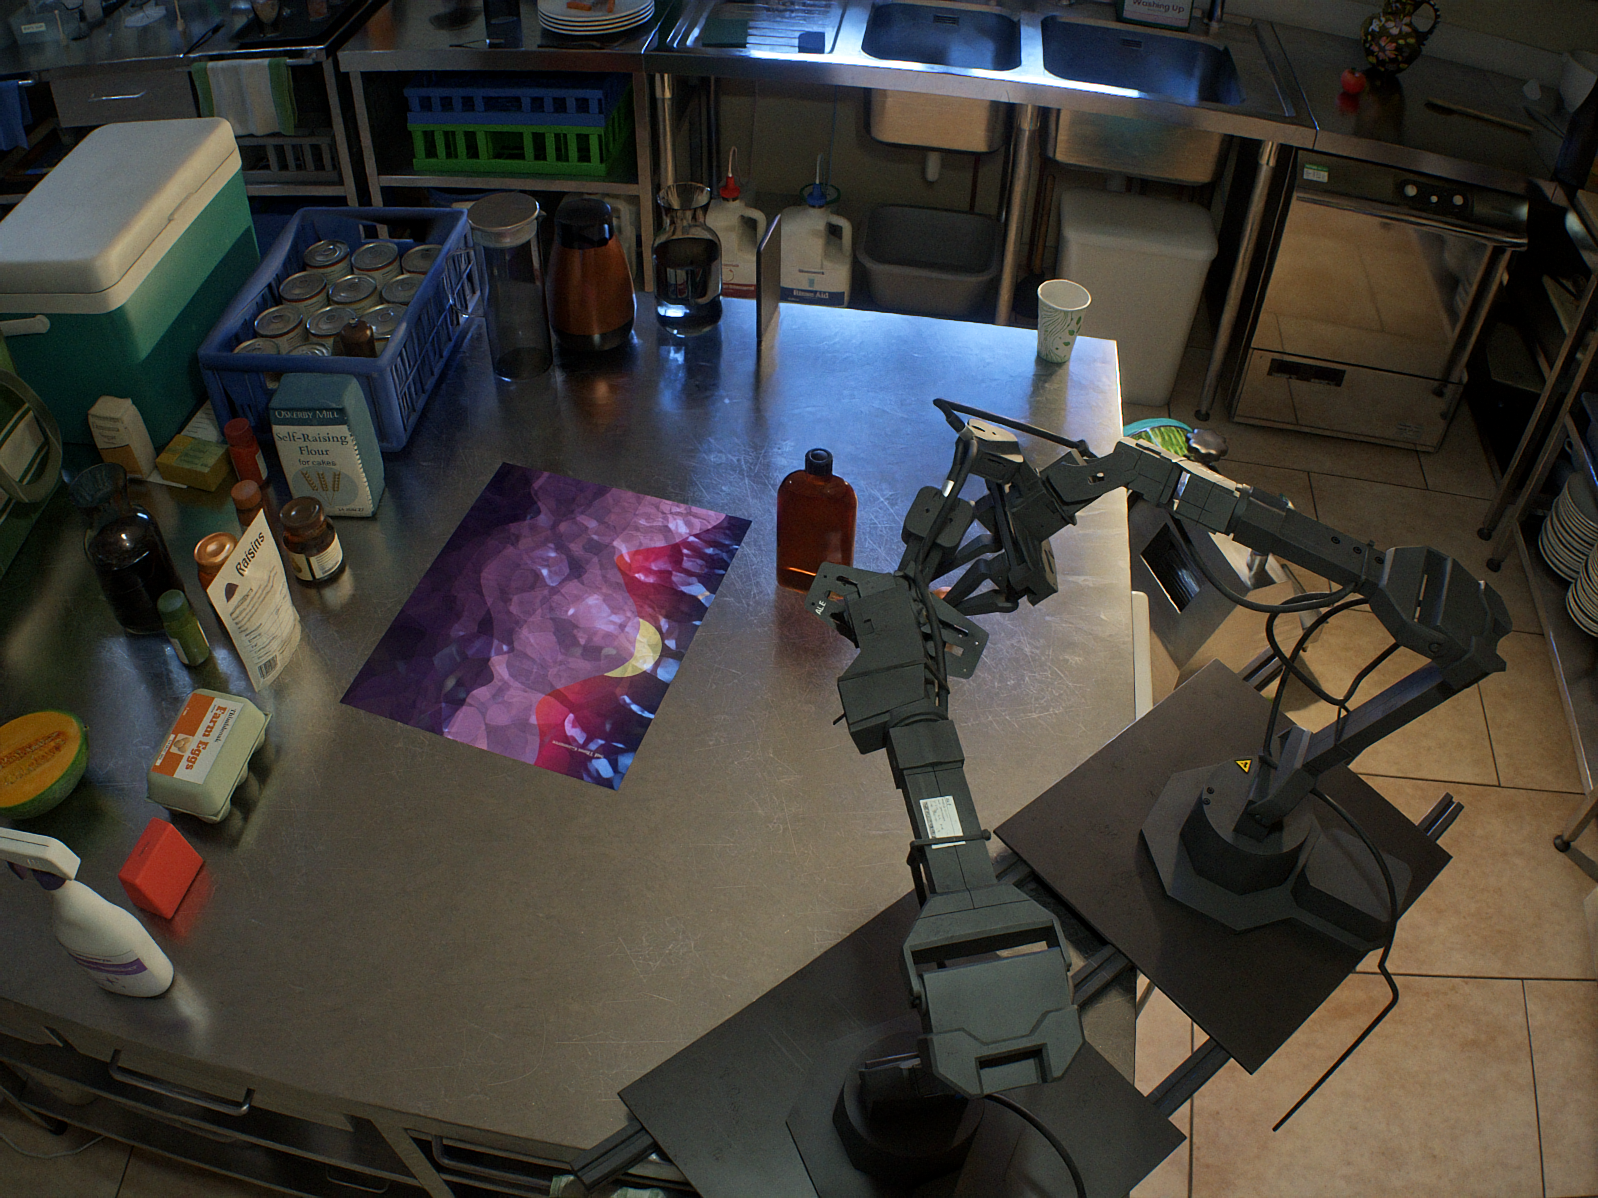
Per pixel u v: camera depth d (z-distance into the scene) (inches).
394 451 71.25
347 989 49.88
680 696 60.32
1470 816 97.11
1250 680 59.71
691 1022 49.56
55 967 49.43
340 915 52.16
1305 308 114.63
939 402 41.11
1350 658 108.41
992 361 77.32
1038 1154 44.45
